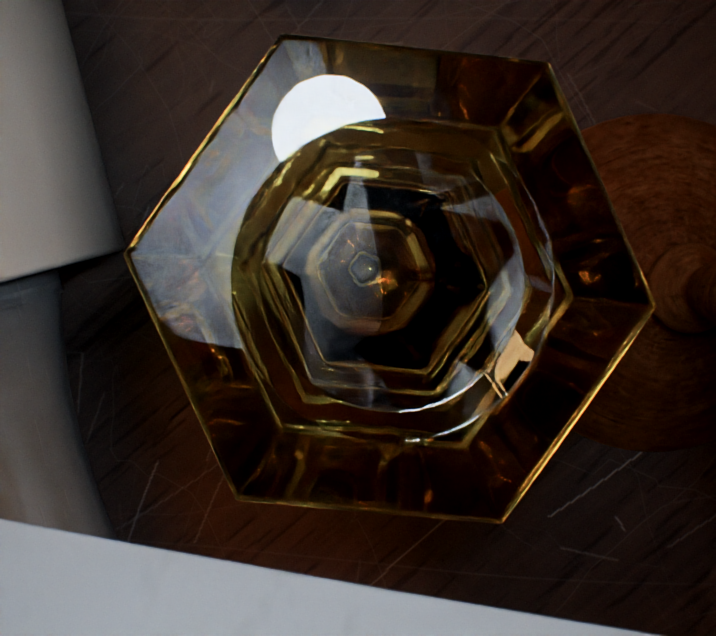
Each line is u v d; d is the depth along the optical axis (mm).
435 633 100
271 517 321
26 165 269
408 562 322
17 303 279
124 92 315
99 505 291
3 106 268
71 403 291
